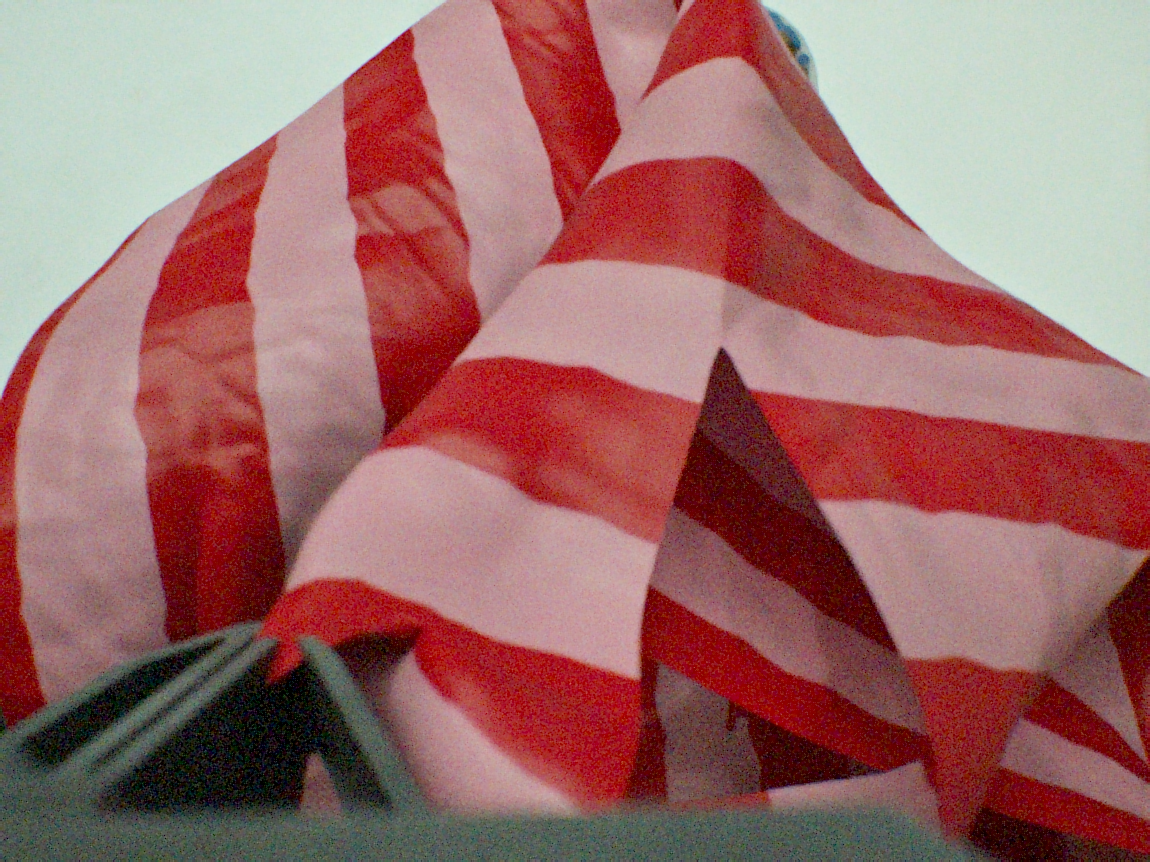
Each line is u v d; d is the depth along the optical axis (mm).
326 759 100
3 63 333
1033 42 290
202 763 76
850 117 287
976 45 292
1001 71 287
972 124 282
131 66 326
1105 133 276
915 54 293
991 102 284
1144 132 274
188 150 310
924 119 284
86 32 335
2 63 333
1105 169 271
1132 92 280
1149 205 266
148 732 71
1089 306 257
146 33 331
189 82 321
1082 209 268
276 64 320
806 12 303
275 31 325
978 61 289
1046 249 264
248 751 86
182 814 72
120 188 307
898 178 278
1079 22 291
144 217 302
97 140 316
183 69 323
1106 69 283
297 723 100
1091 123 277
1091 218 266
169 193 305
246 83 318
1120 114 277
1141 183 268
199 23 330
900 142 282
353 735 80
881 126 285
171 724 73
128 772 64
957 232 269
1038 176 273
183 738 73
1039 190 271
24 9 342
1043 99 282
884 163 280
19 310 294
